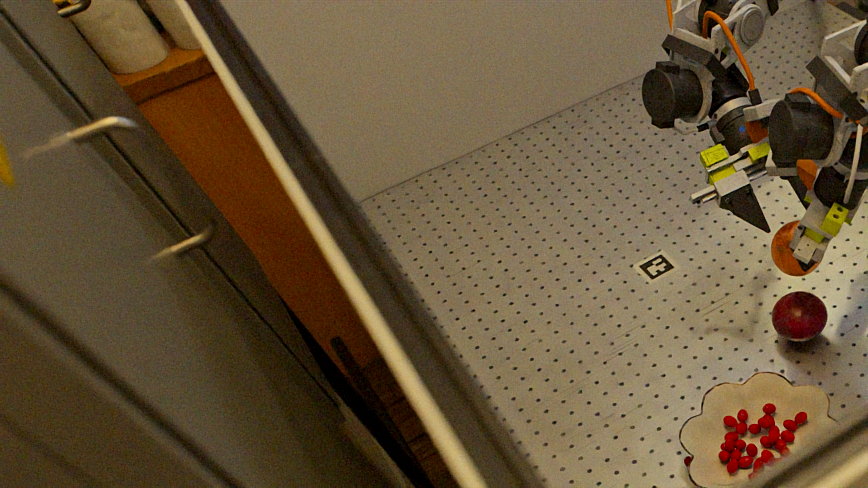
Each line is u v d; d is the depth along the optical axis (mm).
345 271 414
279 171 471
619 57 1570
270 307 896
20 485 307
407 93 1386
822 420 1031
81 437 310
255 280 927
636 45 1576
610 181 1425
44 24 695
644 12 1545
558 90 1538
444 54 1383
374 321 391
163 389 354
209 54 561
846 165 946
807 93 874
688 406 1114
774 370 1140
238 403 467
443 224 1391
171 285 502
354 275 413
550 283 1282
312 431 637
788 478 324
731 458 1025
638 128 1513
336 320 2340
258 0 1190
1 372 282
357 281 410
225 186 1971
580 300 1254
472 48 1403
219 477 368
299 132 494
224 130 1902
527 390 1154
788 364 1144
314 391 889
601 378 1157
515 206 1405
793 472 325
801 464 325
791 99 864
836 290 1222
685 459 1040
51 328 298
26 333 279
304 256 2181
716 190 1077
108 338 330
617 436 1094
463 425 348
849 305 1202
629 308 1235
